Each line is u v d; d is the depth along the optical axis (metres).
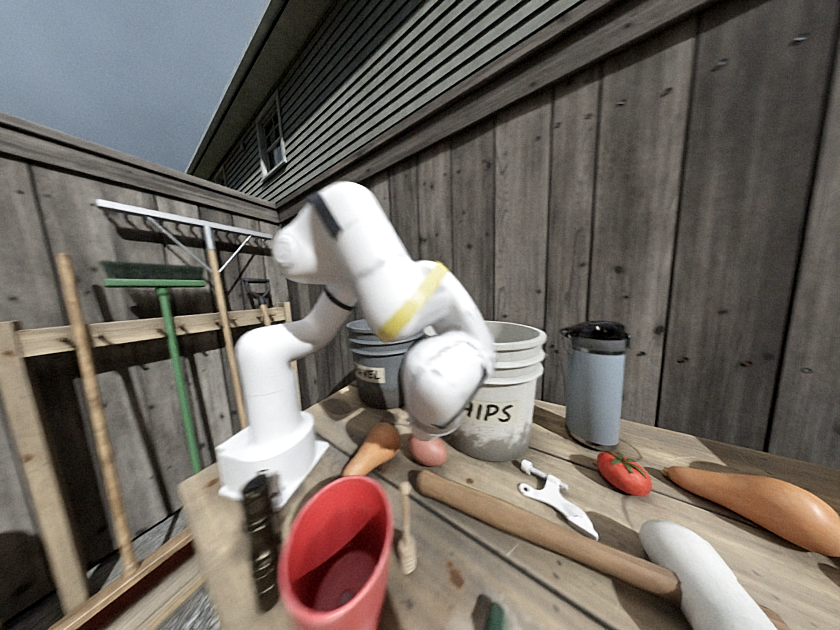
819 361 0.341
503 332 0.493
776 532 0.228
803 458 0.360
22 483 0.653
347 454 0.390
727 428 0.404
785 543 0.228
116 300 0.800
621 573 0.192
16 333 0.584
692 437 0.386
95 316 0.761
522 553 0.230
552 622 0.182
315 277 0.251
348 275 0.208
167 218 0.848
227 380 1.109
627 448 0.367
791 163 0.335
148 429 0.875
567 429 0.404
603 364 0.342
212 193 1.029
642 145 0.423
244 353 0.295
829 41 0.307
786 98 0.331
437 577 0.214
